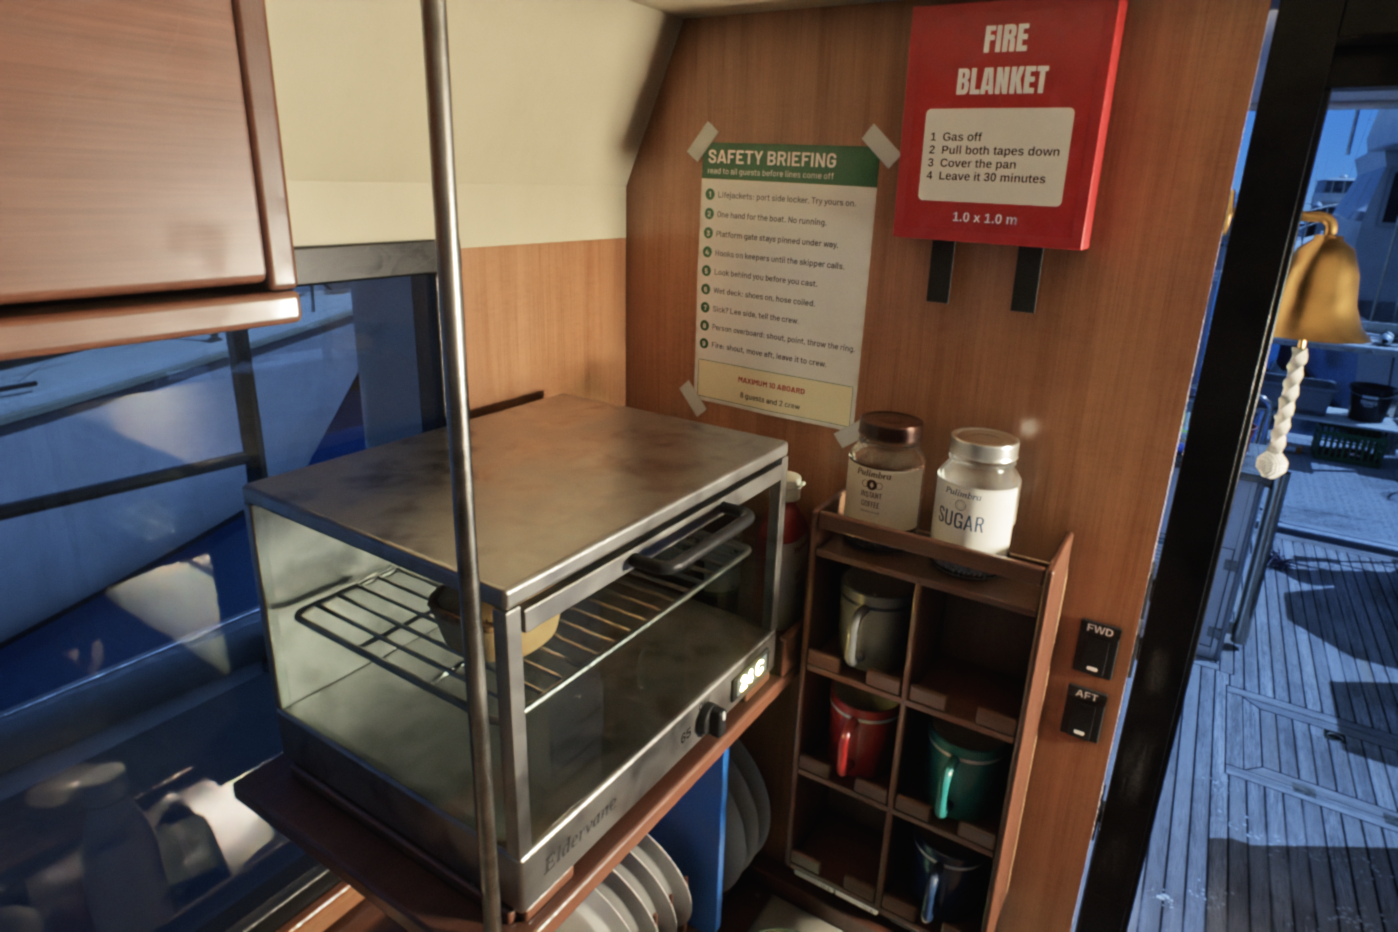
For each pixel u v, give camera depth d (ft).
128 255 0.786
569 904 1.869
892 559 2.588
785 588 2.849
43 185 0.720
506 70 2.374
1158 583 2.467
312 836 2.013
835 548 2.654
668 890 3.067
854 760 2.839
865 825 3.231
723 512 2.174
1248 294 2.168
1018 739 2.420
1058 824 2.814
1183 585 2.430
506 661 1.573
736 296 3.007
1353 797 8.367
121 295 0.837
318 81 1.947
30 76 0.699
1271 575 13.295
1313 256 2.373
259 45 0.849
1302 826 7.941
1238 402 2.240
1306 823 7.981
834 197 2.713
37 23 0.697
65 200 0.736
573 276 3.005
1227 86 2.069
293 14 1.812
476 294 2.627
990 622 2.744
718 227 2.980
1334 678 10.450
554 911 1.832
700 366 3.173
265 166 0.877
